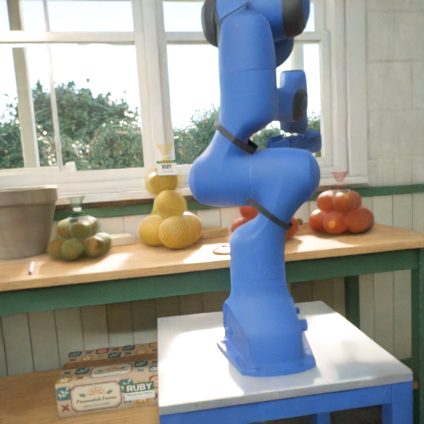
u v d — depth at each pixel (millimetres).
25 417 1254
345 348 806
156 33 1610
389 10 1753
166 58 1667
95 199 1557
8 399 1363
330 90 1808
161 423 651
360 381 692
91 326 1653
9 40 1556
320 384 683
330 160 1842
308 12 800
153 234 1264
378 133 1804
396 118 1812
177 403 652
